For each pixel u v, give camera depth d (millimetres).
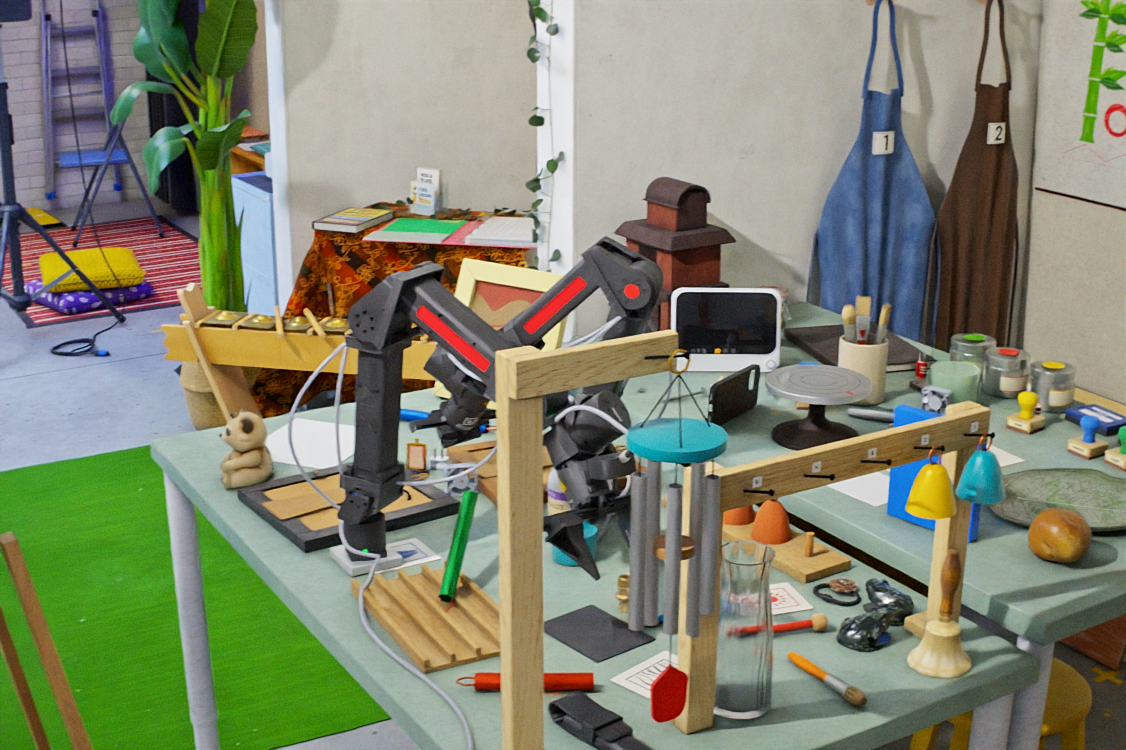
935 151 3489
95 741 3156
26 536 4191
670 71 3035
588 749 1679
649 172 3079
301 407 5291
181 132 4784
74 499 4459
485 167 5342
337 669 3489
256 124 8594
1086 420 2418
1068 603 1916
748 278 3295
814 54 3218
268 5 4866
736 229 3240
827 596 2026
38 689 3363
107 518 4324
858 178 3310
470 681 1827
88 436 4998
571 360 1454
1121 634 3445
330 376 4984
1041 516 2036
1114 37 3369
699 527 1530
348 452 2573
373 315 1968
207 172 4754
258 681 3428
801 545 2172
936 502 1708
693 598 1556
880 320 2634
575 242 3033
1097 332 3588
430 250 4626
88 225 8257
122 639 3610
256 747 3154
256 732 3212
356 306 1977
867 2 3252
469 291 2832
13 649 2395
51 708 3283
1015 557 2056
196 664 2736
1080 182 3544
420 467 2476
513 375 1429
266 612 3765
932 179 3509
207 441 2626
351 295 4797
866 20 3268
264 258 5302
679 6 3002
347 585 2081
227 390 4685
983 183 3526
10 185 5877
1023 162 3661
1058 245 3651
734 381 2576
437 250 4616
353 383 4881
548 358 1439
